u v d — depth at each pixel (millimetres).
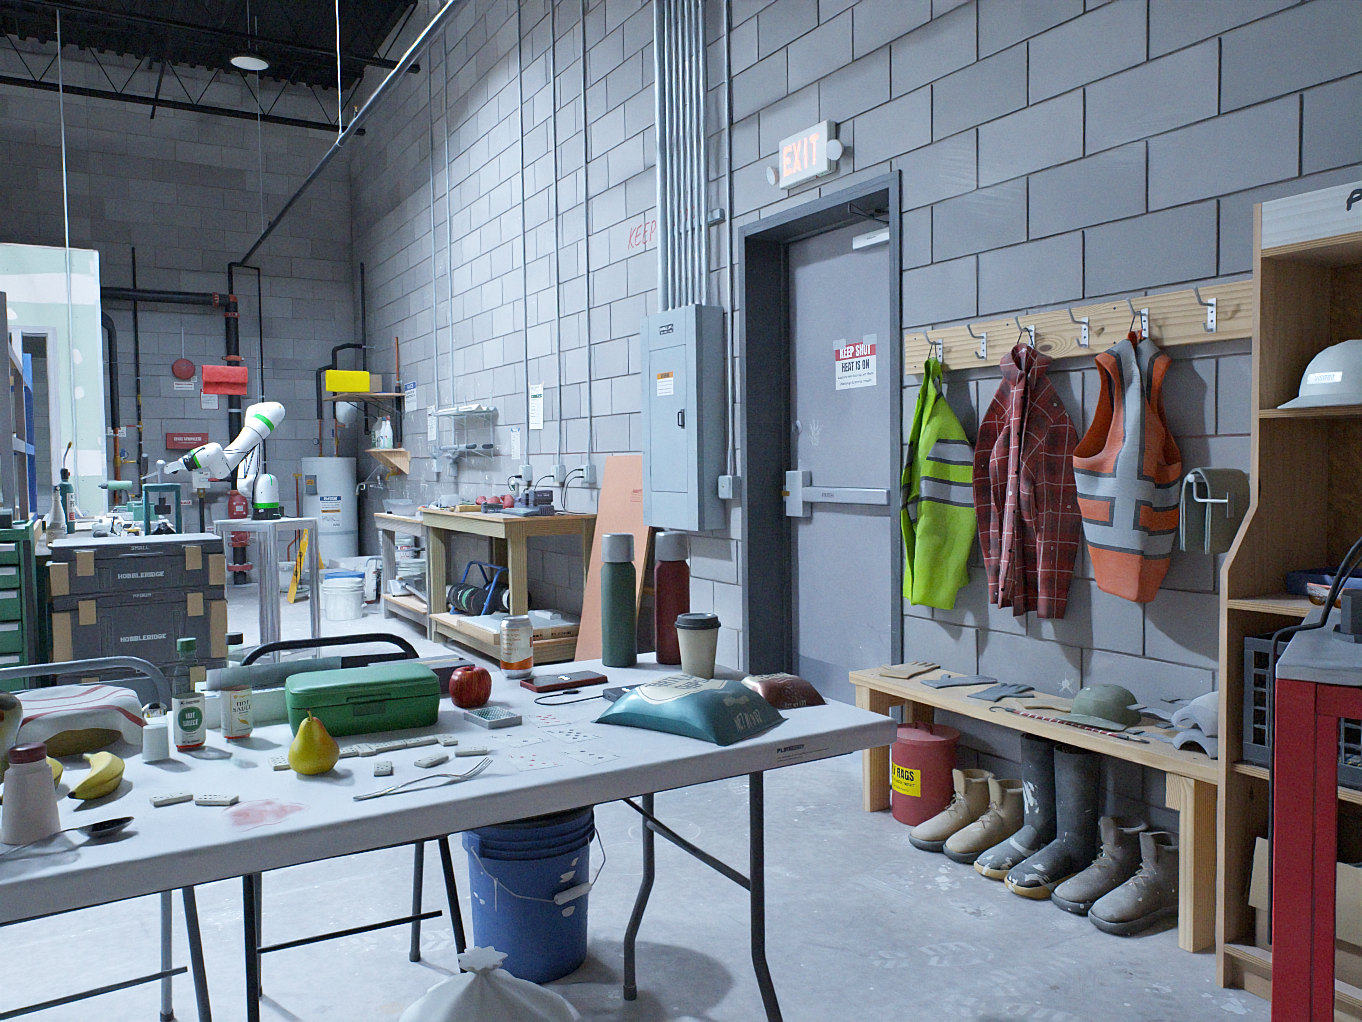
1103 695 2750
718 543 4724
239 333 10083
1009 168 3195
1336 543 2394
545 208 6297
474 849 2305
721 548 4703
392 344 9406
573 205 5950
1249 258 2556
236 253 10047
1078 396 3005
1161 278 2763
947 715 3506
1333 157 2379
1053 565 3046
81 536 4862
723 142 4575
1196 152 2666
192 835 1220
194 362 9889
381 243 9615
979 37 3282
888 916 2631
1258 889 2206
